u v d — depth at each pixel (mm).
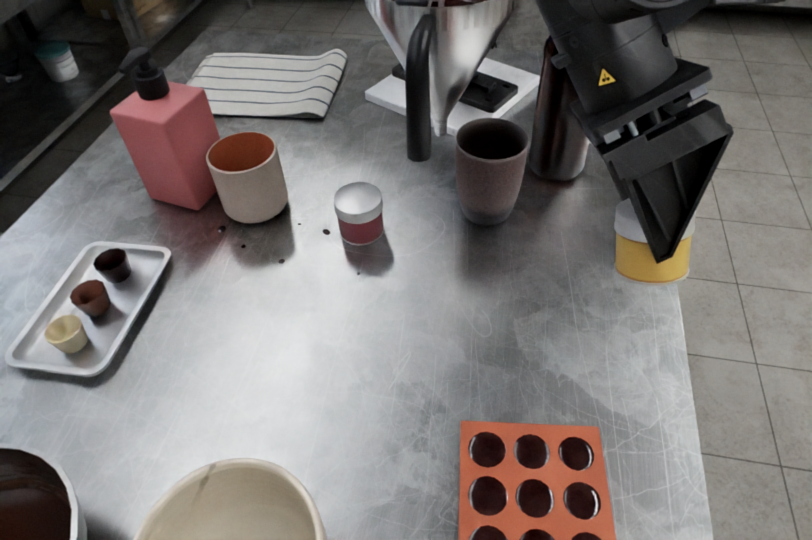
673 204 369
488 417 496
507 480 438
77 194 723
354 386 521
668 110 350
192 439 489
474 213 646
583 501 423
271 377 530
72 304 593
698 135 328
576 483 434
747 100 2475
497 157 664
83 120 2514
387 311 579
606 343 545
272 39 1004
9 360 533
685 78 324
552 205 682
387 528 434
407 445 480
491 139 650
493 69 879
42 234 673
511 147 643
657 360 530
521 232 652
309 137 793
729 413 1466
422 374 528
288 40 999
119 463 475
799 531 1264
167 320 579
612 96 349
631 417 492
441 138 782
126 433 494
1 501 430
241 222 669
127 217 689
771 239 1892
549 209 677
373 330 563
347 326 568
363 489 456
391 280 608
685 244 391
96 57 2493
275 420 499
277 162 643
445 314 575
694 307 1706
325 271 619
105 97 2645
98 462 476
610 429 485
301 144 782
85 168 760
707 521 431
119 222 683
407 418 497
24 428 499
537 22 2634
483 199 622
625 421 489
